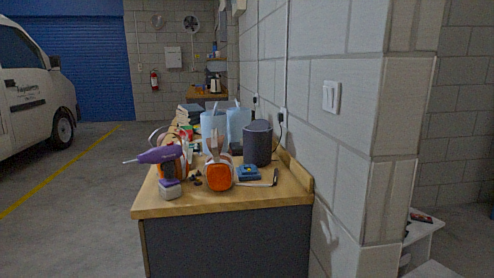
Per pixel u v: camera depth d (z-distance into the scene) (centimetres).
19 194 289.8
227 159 94.3
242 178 102.4
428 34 53.4
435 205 250.9
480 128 234.4
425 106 57.6
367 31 58.3
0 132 298.4
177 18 601.9
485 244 199.0
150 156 83.3
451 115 226.7
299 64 99.5
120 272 178.4
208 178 92.0
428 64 55.2
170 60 609.7
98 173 341.8
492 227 218.7
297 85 102.7
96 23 596.7
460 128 231.5
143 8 587.3
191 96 372.7
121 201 270.8
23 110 336.8
